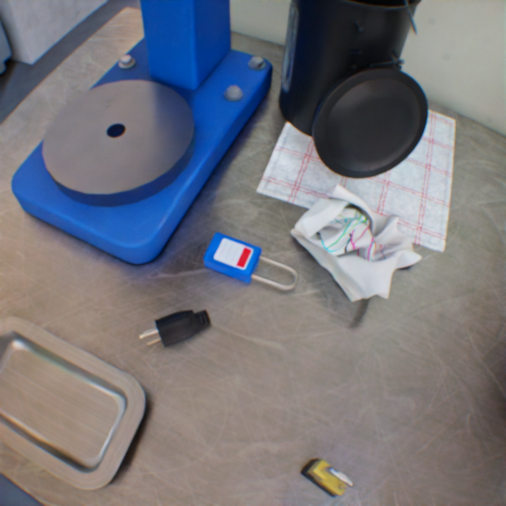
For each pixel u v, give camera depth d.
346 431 0.433
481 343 0.481
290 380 0.457
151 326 0.477
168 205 0.496
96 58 0.685
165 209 0.493
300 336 0.480
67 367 0.442
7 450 0.399
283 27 0.698
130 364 0.456
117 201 0.485
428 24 0.573
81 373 0.439
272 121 0.623
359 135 0.515
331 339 0.479
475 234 0.552
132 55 0.621
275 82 0.664
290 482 0.407
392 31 0.442
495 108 0.634
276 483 0.406
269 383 0.454
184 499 0.394
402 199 0.568
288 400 0.447
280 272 0.514
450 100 0.669
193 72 0.557
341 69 0.491
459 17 0.537
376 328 0.487
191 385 0.449
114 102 0.537
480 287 0.516
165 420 0.431
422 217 0.556
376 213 0.555
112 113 0.527
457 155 0.617
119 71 0.603
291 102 0.584
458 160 0.612
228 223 0.541
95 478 0.375
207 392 0.447
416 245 0.539
